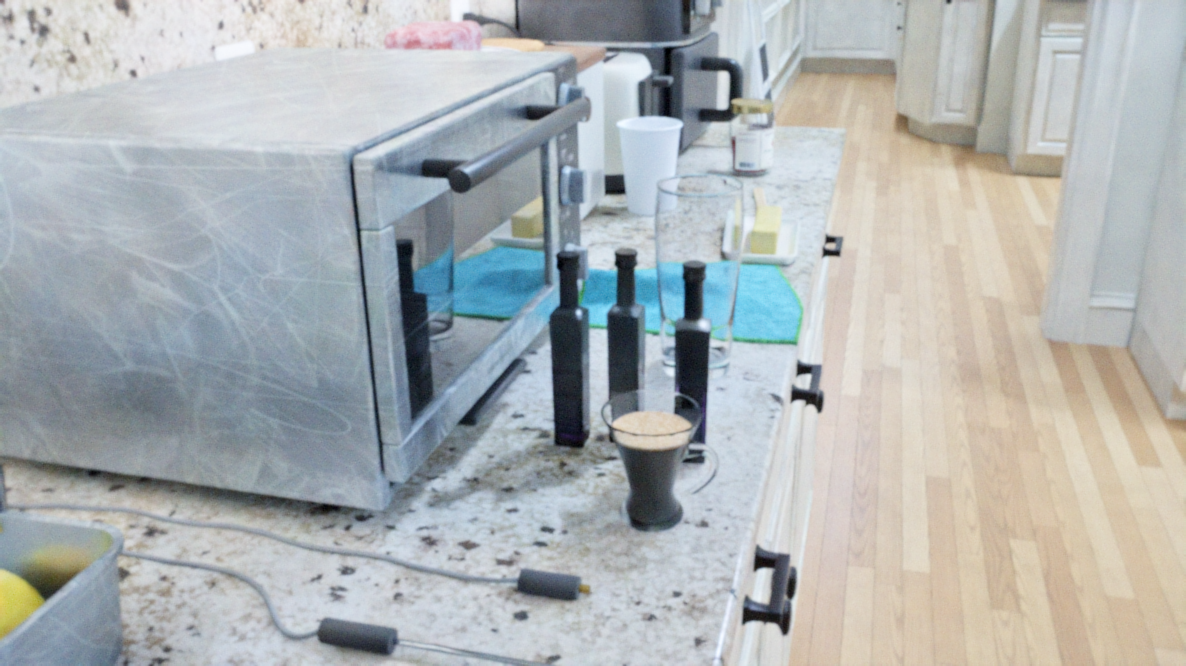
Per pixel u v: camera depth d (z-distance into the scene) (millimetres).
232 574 678
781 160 1772
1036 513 2445
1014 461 2674
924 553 2303
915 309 3691
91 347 727
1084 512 2445
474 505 758
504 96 812
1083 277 3309
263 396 700
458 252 1009
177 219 668
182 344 703
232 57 1034
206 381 709
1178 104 3018
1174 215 2964
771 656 1316
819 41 8815
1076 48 5126
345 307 656
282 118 716
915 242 4422
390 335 658
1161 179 3130
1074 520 2414
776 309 1099
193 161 648
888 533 2379
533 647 611
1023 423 2868
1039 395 3029
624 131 1434
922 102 6237
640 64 1557
